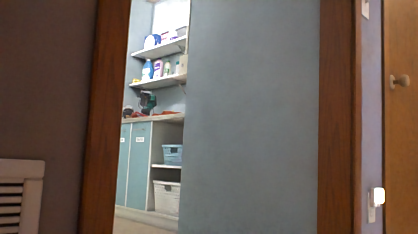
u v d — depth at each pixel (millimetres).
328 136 1292
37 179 497
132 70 4141
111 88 575
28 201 486
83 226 531
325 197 1273
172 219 2762
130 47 4137
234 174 1608
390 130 1524
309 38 1418
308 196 1340
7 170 470
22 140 491
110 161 567
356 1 1292
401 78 1511
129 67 4114
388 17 1530
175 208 2807
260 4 1619
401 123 1631
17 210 477
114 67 580
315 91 1372
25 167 485
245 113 1605
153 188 3072
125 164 3322
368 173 1332
